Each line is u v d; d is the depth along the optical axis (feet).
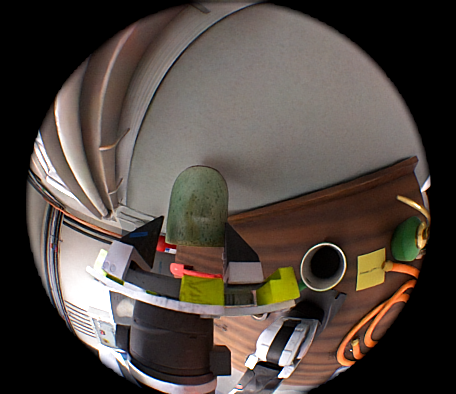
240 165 0.649
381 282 0.238
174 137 0.479
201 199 0.435
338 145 0.409
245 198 1.007
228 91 0.299
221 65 0.213
